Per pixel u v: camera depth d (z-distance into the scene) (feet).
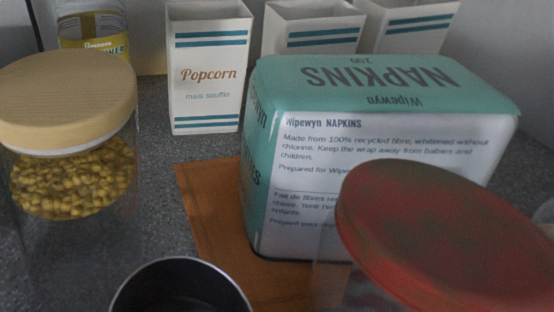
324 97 0.843
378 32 1.426
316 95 0.847
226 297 0.713
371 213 0.564
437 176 0.626
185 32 1.340
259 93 0.943
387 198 0.588
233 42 1.371
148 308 0.772
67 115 0.728
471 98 0.831
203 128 1.557
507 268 0.498
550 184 1.337
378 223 0.550
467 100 0.828
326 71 0.932
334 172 0.883
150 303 0.767
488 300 0.463
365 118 0.829
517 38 1.591
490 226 0.548
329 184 0.900
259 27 1.948
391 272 0.505
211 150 1.492
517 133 1.558
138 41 1.909
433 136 0.829
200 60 1.400
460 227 0.546
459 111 0.817
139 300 0.741
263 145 0.907
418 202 0.581
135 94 0.822
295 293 1.014
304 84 0.883
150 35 1.901
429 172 0.633
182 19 1.513
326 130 0.837
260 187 0.957
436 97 0.835
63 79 0.843
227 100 1.496
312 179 0.897
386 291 0.518
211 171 1.392
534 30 1.532
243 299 0.661
